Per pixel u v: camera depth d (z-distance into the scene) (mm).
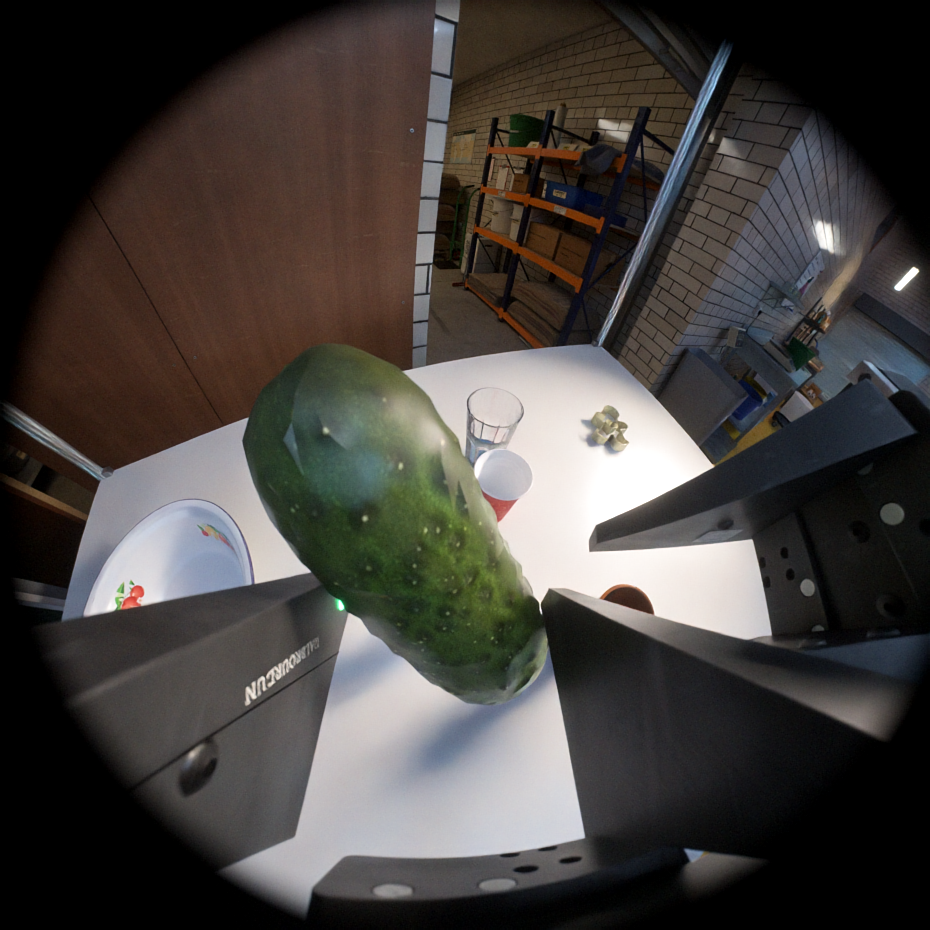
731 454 2149
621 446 593
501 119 1914
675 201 1082
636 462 598
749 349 1776
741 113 584
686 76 525
